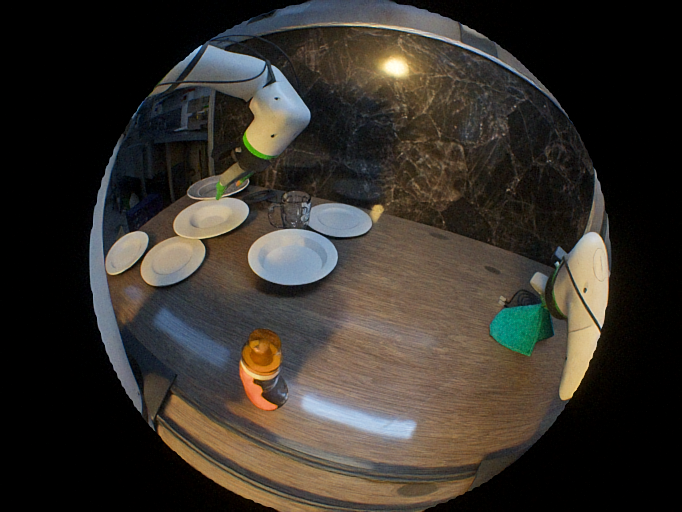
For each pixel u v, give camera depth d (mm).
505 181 763
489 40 641
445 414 383
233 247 693
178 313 474
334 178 949
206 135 1188
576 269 204
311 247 710
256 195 921
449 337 538
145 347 351
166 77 161
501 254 877
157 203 1590
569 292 220
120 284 477
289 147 915
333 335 511
